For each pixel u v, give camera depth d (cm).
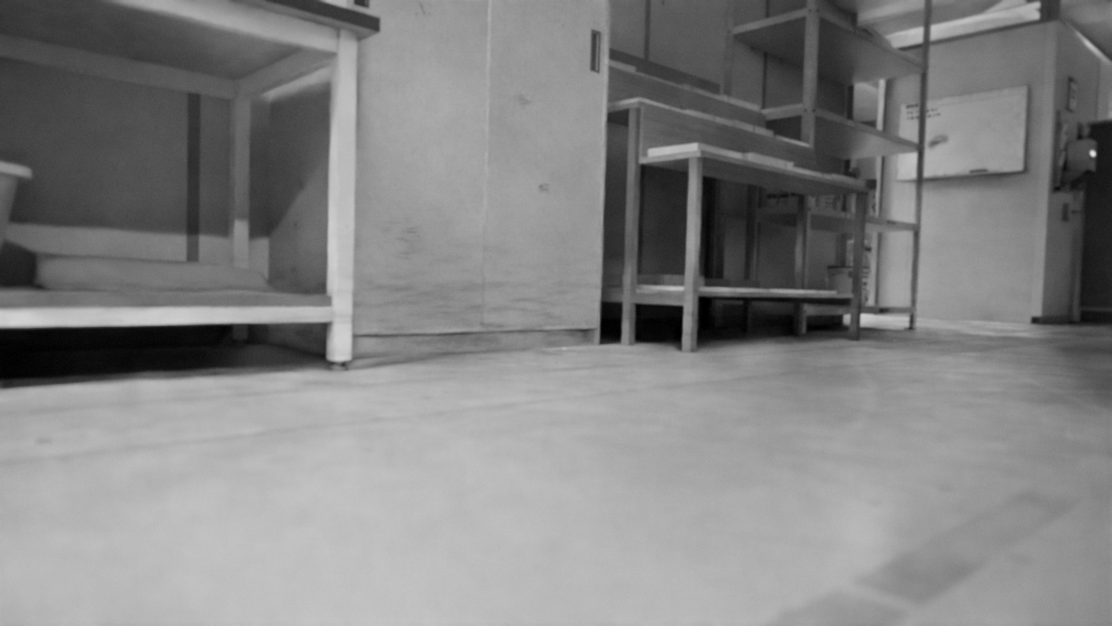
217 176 204.5
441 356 195.8
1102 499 76.2
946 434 108.5
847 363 208.1
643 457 88.8
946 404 137.5
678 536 61.3
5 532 57.8
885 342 296.1
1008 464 90.6
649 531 62.4
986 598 50.6
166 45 171.3
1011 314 534.3
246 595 47.8
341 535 59.3
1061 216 541.3
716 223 357.0
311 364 170.5
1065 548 61.1
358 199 186.4
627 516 66.2
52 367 152.9
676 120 249.4
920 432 109.5
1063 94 529.5
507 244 216.0
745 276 333.3
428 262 200.9
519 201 218.2
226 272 178.8
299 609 46.0
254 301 147.8
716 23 349.1
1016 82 530.9
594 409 121.2
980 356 243.5
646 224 323.4
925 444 101.0
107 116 186.3
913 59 388.2
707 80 339.4
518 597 48.7
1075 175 529.7
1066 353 266.5
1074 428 116.4
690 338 225.3
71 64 175.0
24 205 175.9
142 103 191.4
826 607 48.4
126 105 189.0
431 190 200.4
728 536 61.7
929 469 86.9
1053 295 538.0
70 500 66.2
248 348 202.1
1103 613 48.8
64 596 46.9
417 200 197.7
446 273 204.9
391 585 50.0
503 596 48.8
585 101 233.8
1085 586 53.2
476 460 85.0
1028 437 108.1
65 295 126.5
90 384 132.1
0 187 132.9
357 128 185.2
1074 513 71.0
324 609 46.1
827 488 77.4
